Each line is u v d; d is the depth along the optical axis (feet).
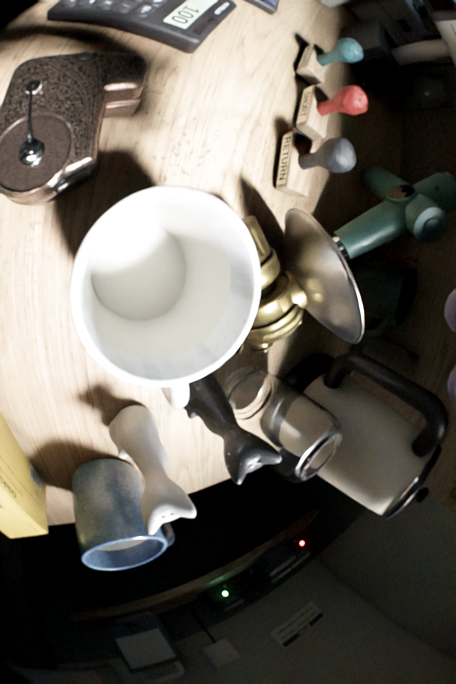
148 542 0.532
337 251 0.393
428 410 0.540
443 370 0.997
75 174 0.245
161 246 0.482
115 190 0.378
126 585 1.426
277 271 0.515
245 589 1.656
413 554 1.245
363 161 0.772
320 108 0.455
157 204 0.253
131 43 0.167
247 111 0.435
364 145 0.734
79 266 0.186
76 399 0.501
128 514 0.459
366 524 1.747
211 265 0.425
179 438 0.776
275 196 0.617
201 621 1.243
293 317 0.560
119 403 0.586
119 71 0.164
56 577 1.098
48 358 0.423
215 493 3.128
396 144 0.874
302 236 0.464
